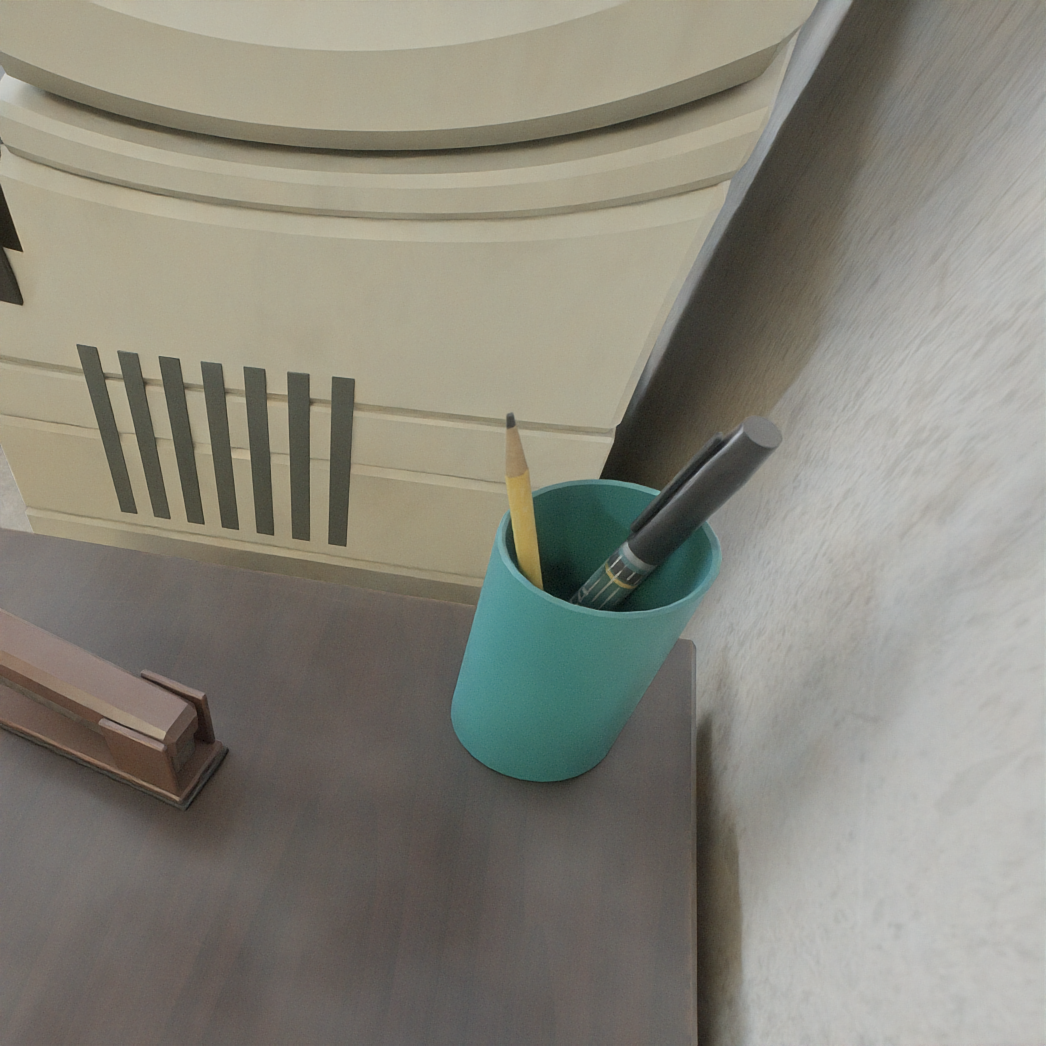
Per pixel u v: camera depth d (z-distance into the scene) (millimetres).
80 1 370
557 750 300
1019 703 203
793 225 534
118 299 438
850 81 568
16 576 414
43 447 541
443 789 324
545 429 431
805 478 352
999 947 187
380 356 419
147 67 372
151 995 279
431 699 352
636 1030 264
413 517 501
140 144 387
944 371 294
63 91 392
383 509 502
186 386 473
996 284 297
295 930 290
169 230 403
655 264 363
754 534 386
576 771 317
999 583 225
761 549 371
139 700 301
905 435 295
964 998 191
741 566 390
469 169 358
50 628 390
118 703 300
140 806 326
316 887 300
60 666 307
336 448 473
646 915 288
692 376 628
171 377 465
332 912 294
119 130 392
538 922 288
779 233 556
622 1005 269
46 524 607
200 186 386
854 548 291
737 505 423
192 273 414
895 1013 206
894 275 366
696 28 329
